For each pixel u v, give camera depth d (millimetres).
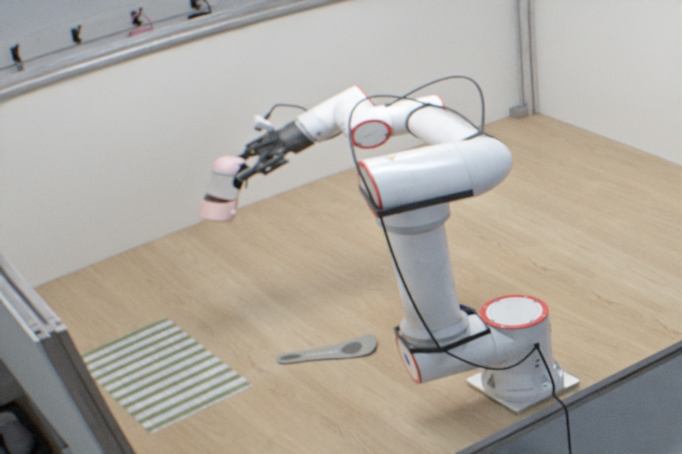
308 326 2188
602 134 2976
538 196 2669
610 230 2529
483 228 2533
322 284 2323
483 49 2863
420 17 2643
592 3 2669
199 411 1946
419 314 1703
